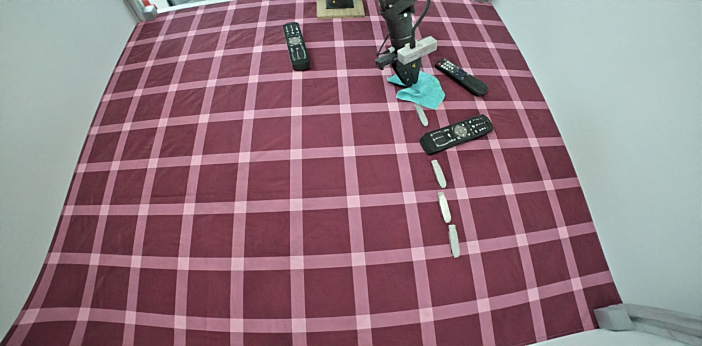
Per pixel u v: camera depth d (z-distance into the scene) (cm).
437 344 45.7
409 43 58.8
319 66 73.8
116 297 47.9
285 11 84.8
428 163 61.5
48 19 53.6
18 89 47.7
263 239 54.3
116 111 68.3
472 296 49.3
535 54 71.8
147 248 52.7
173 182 59.3
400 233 54.9
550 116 67.8
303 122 66.0
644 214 43.3
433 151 60.6
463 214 56.5
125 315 46.5
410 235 54.7
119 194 57.8
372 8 85.4
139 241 53.2
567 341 41.5
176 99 69.5
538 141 64.3
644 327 41.0
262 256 52.8
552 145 63.9
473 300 49.0
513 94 70.7
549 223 55.2
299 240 54.3
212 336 45.9
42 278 48.7
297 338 46.4
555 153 62.9
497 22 84.6
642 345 36.0
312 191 58.7
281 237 54.5
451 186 59.2
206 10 86.5
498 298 48.9
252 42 78.4
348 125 65.7
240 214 56.4
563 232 54.2
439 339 46.1
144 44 80.1
